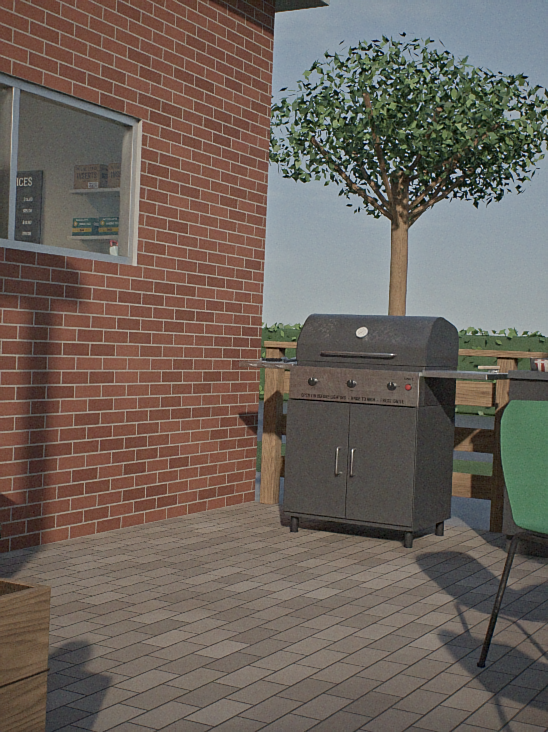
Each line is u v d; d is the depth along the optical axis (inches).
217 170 245.73
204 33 238.60
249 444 263.82
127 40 214.95
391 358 216.19
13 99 189.38
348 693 121.63
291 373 224.00
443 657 137.55
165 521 231.91
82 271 206.19
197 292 240.89
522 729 112.31
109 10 209.64
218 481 252.19
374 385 214.95
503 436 134.78
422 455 213.66
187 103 234.12
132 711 112.78
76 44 201.70
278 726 110.17
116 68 212.33
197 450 243.82
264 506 259.33
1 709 77.39
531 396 207.06
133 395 222.03
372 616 157.10
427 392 214.46
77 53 202.06
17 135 190.65
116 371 216.74
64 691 118.22
